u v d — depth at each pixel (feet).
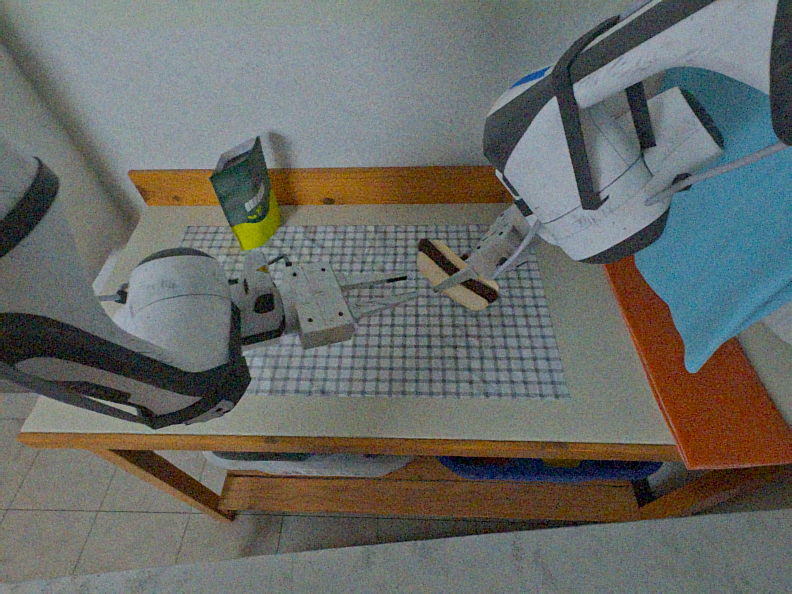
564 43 2.334
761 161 1.586
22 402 5.459
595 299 2.587
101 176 3.151
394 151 2.894
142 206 3.366
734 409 2.113
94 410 1.142
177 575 1.768
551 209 1.225
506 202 3.131
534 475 3.346
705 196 1.850
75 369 0.948
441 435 2.126
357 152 2.910
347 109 2.670
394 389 2.283
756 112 1.595
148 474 3.083
